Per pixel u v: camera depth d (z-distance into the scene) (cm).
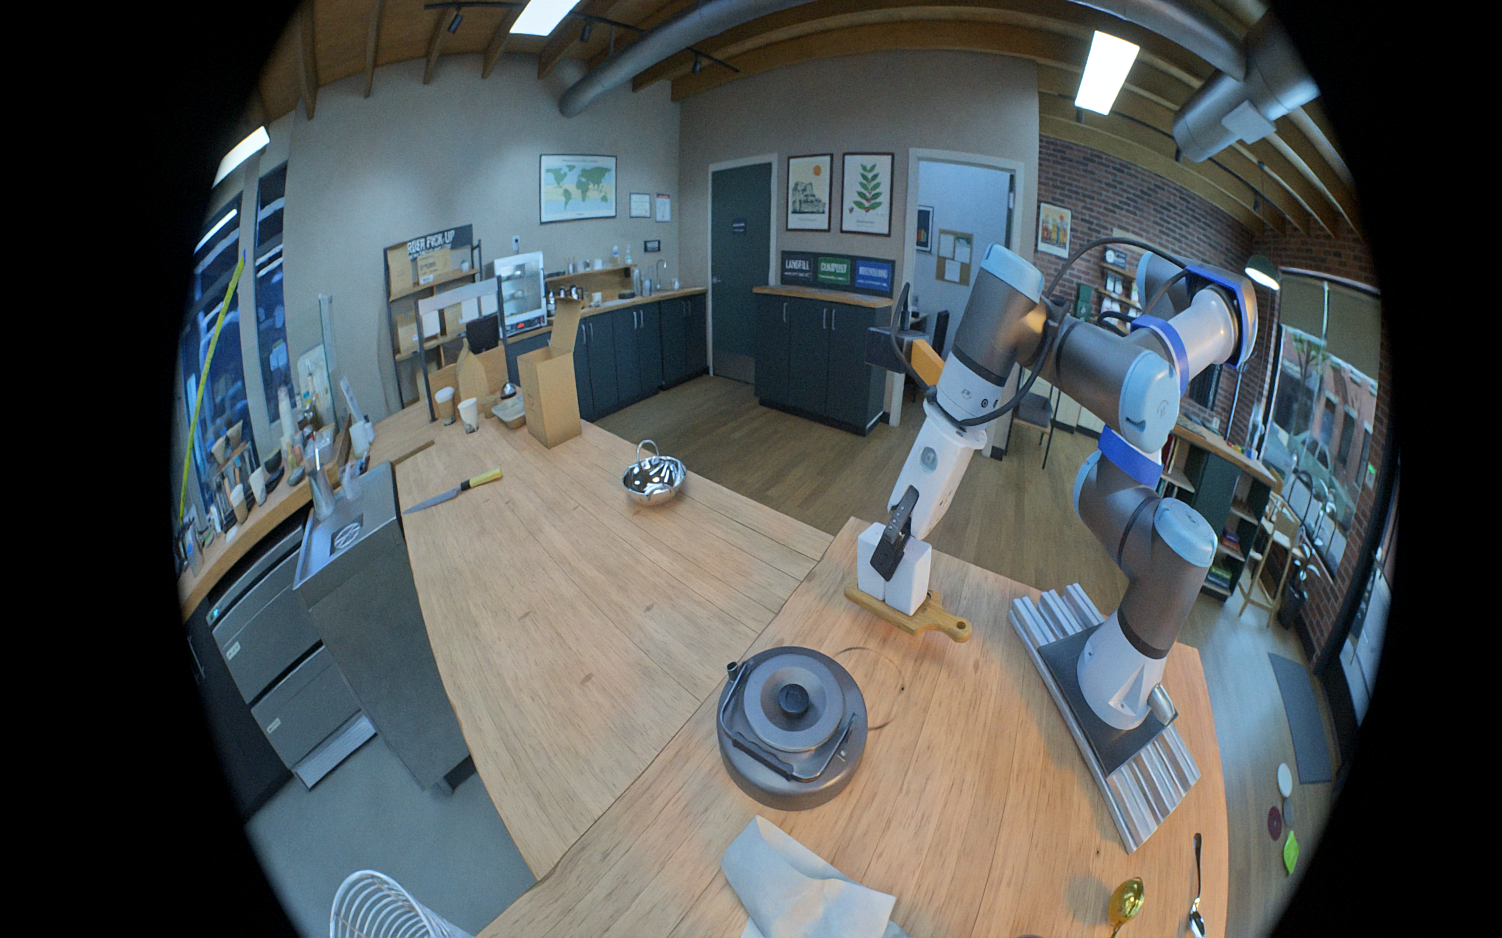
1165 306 27.0
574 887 21.6
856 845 27.9
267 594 34.5
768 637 48.8
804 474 288.3
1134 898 13.0
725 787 32.5
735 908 23.1
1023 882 21.8
